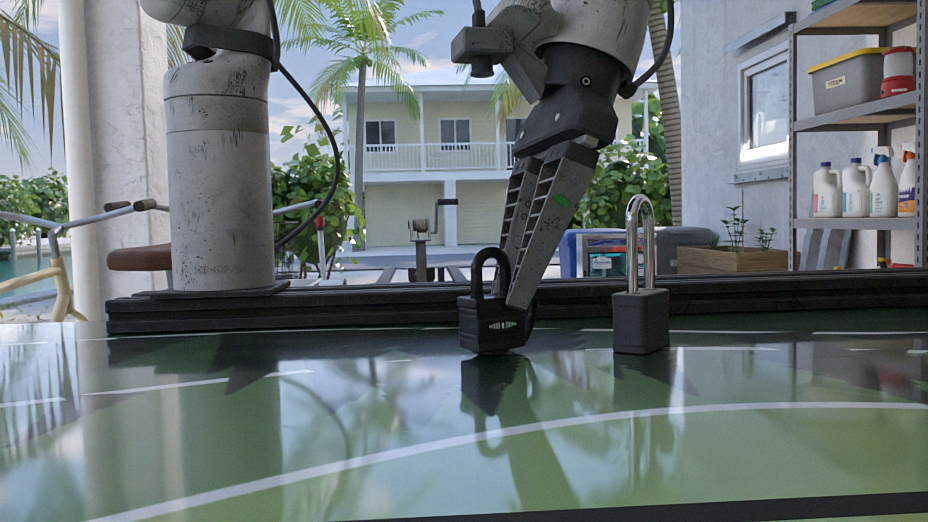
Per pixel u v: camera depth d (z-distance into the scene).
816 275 0.687
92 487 0.258
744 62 4.527
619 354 0.478
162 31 2.961
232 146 0.626
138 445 0.306
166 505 0.239
